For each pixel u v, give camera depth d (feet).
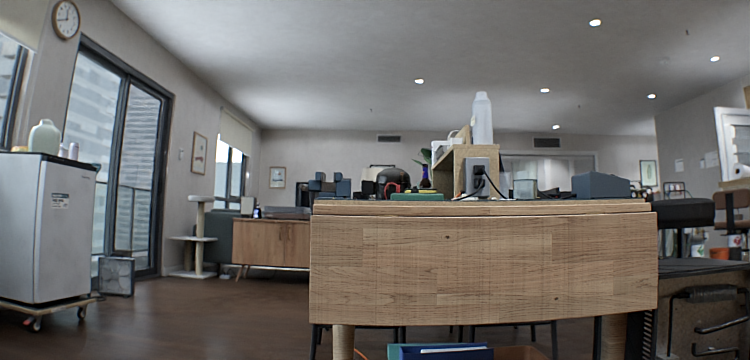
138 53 12.224
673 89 17.099
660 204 5.508
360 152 27.149
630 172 26.857
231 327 8.007
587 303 3.063
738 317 3.105
